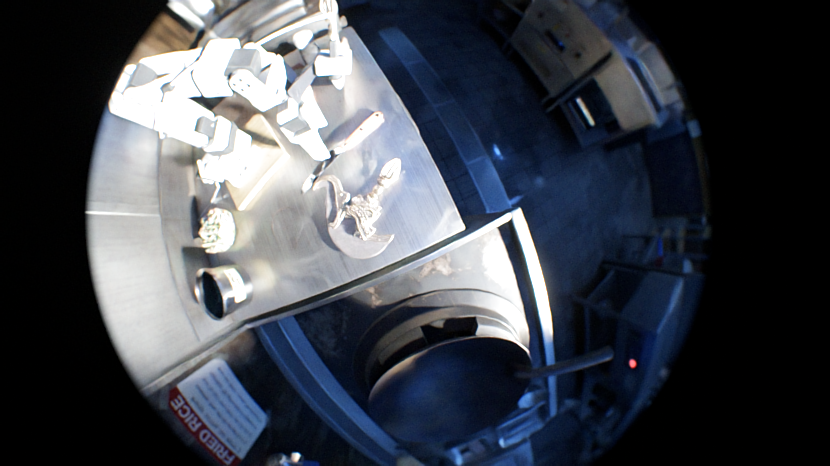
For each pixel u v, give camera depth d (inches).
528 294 13.07
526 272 12.82
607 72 18.36
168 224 7.89
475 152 43.56
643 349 12.98
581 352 40.65
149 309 4.46
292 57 12.00
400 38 45.34
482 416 9.97
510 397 9.78
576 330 41.21
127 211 4.44
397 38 45.31
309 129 7.75
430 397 12.24
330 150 11.33
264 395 9.08
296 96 6.18
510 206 42.96
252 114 11.75
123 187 4.17
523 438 11.09
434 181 11.48
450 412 11.18
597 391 29.78
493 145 43.68
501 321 11.76
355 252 10.90
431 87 44.37
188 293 7.93
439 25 45.80
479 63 44.95
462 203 43.03
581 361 7.60
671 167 28.53
